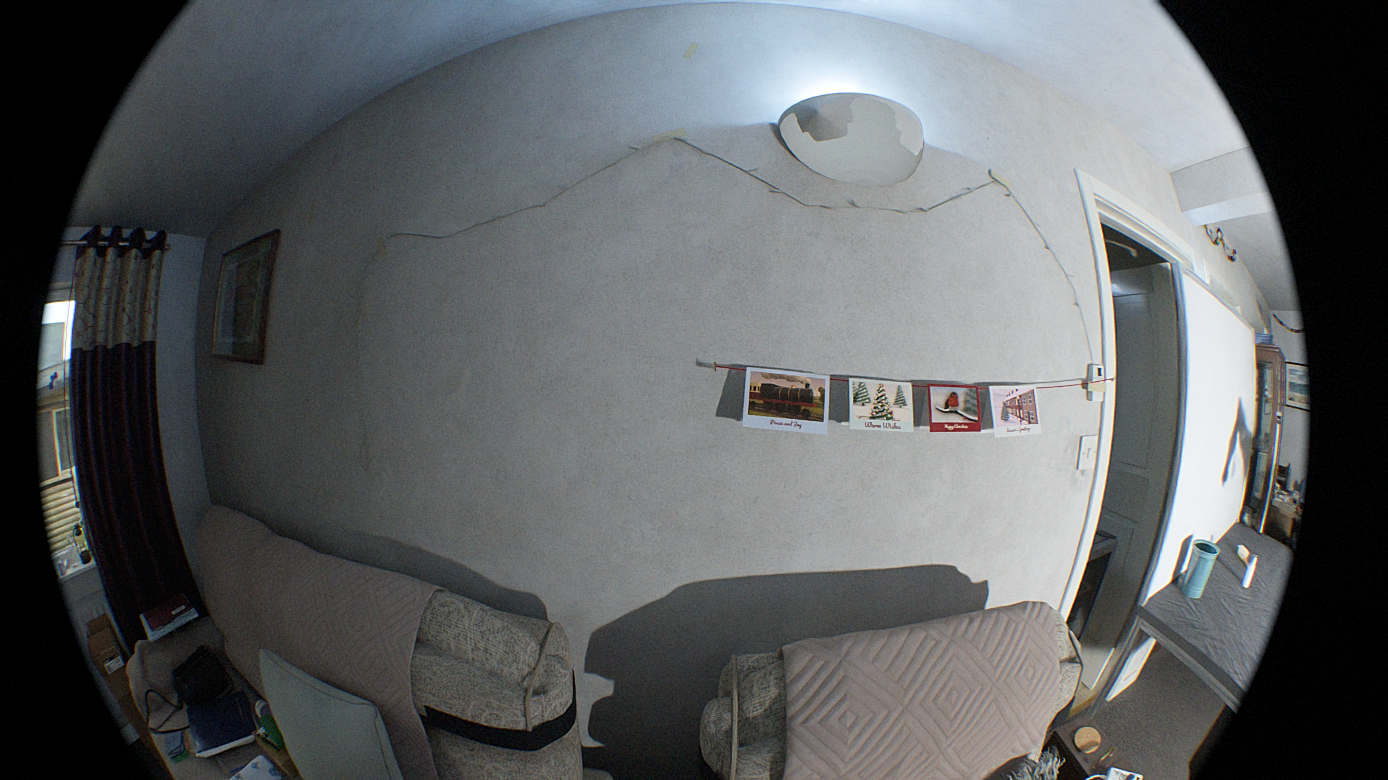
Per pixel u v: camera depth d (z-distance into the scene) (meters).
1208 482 0.387
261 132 0.535
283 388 0.833
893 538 0.694
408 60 0.601
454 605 0.616
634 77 0.635
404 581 0.638
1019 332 0.612
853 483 0.691
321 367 0.799
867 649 0.471
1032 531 0.653
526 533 0.774
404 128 0.697
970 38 0.477
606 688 0.807
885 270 0.638
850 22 0.554
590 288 0.700
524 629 0.625
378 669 0.522
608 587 0.768
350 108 0.688
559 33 0.630
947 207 0.602
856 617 0.721
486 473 0.767
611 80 0.641
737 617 0.747
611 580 0.765
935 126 0.576
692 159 0.650
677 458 0.720
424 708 0.509
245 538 0.677
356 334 0.772
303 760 0.333
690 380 0.701
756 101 0.619
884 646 0.469
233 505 0.975
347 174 0.729
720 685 0.562
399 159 0.708
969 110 0.552
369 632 0.554
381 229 0.734
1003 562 0.670
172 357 0.777
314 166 0.740
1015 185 0.565
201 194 0.565
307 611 0.559
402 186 0.716
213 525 0.705
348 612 0.574
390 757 0.459
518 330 0.724
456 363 0.747
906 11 0.479
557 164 0.676
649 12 0.604
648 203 0.670
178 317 0.786
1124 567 0.838
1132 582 0.756
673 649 0.772
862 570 0.708
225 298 0.838
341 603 0.584
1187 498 0.422
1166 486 0.657
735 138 0.636
